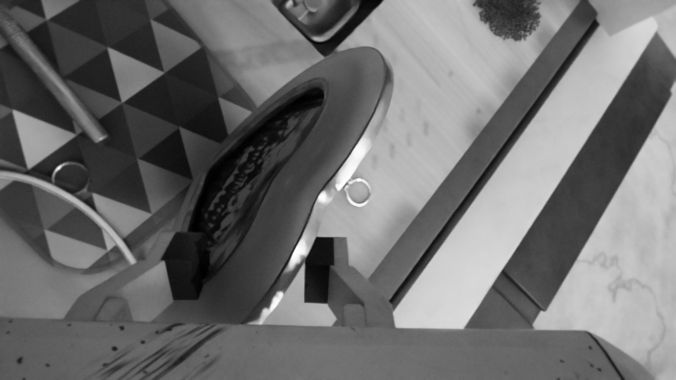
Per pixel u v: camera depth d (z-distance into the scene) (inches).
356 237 11.39
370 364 3.32
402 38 12.41
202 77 10.27
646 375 3.36
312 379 3.17
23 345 3.27
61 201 9.05
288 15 12.11
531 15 14.10
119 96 9.61
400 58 12.33
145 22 9.94
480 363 3.38
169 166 9.85
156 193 9.70
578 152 17.74
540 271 16.52
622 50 17.85
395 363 3.34
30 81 9.04
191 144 10.05
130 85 9.71
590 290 45.94
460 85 12.95
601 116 18.38
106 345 3.32
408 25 12.52
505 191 15.11
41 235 8.87
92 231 9.20
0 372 3.06
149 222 9.60
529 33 14.08
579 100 16.73
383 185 11.79
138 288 4.54
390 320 4.12
